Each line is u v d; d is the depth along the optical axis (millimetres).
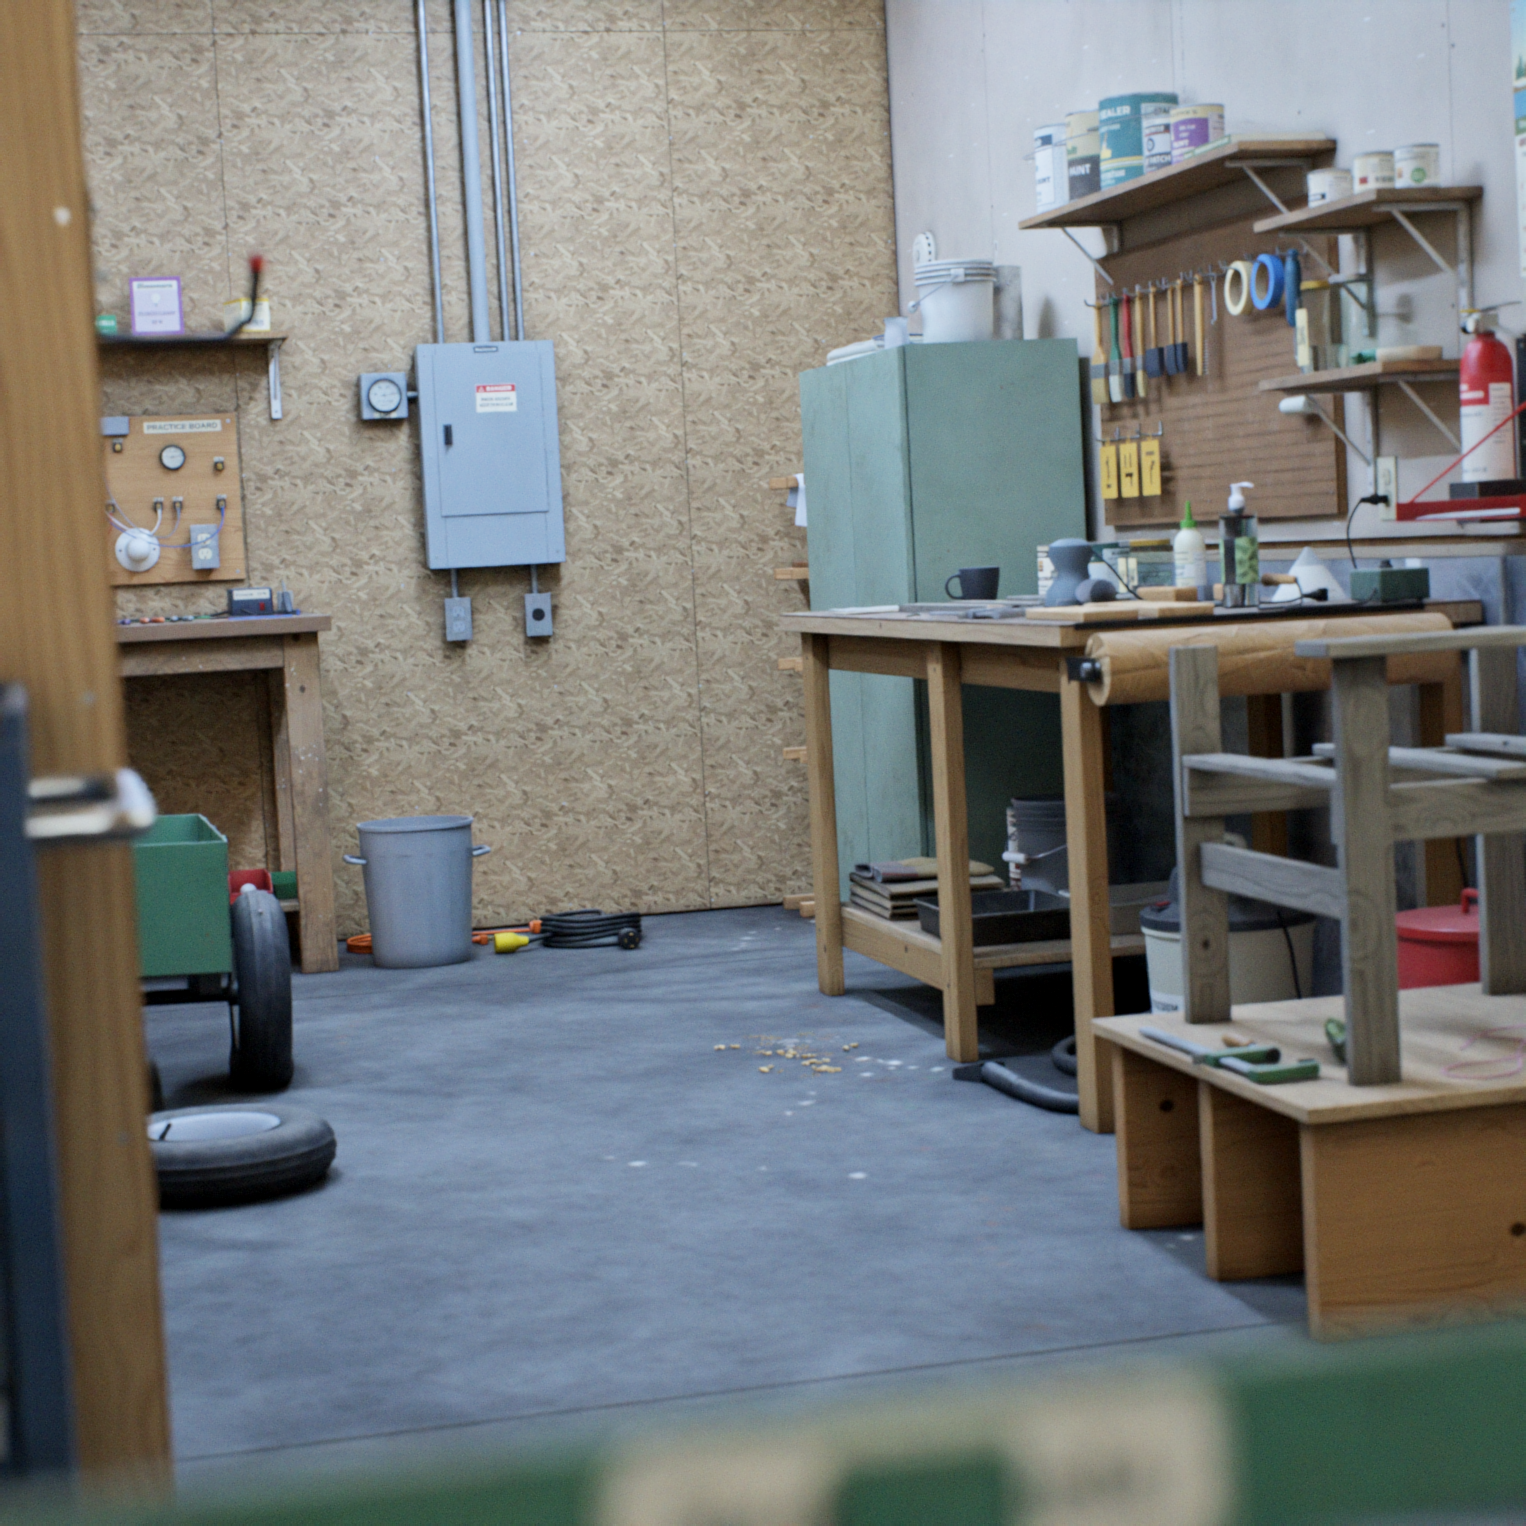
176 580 7678
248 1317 3939
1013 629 4966
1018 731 6736
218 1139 4661
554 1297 3961
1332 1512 470
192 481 7674
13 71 1877
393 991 6895
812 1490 447
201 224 7663
